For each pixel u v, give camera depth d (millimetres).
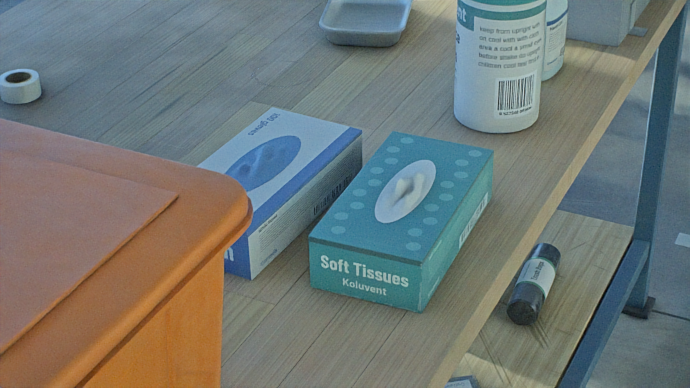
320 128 1351
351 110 1509
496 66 1400
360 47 1666
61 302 802
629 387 2340
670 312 2537
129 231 866
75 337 771
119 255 848
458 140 1439
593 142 1473
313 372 1085
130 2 1818
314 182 1275
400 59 1631
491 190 1320
